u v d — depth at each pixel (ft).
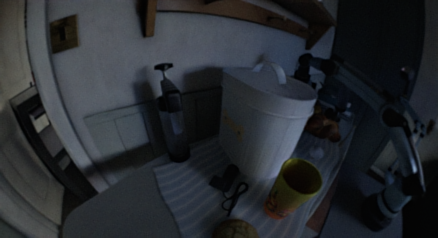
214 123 1.999
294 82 1.011
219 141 1.444
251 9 1.410
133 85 1.198
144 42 1.079
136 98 1.269
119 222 0.642
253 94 0.803
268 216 0.780
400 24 1.221
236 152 1.135
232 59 1.693
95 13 0.714
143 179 0.995
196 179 1.055
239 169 1.137
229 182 0.951
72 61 0.766
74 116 0.944
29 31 0.347
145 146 1.538
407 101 0.888
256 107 0.819
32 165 1.525
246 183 1.025
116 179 1.495
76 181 2.586
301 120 0.795
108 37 0.879
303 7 1.479
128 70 1.111
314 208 0.781
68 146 0.928
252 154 0.980
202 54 1.451
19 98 1.022
